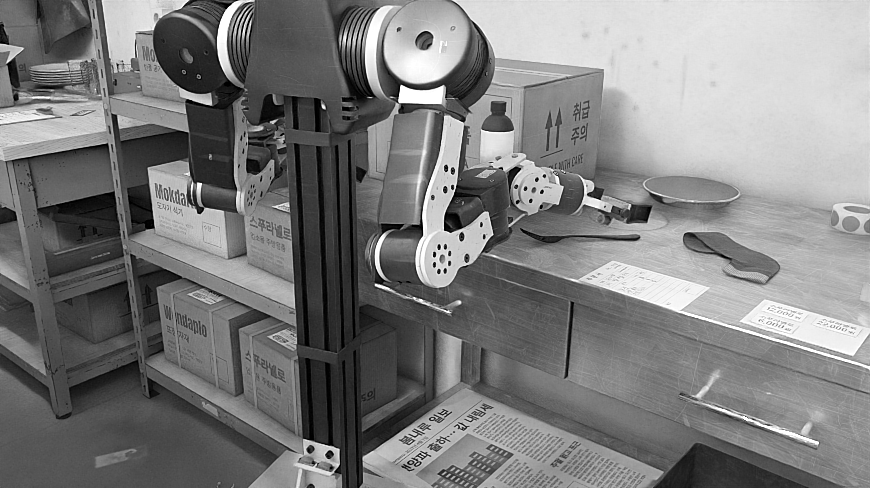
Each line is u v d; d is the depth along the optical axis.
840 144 1.349
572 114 1.422
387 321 2.242
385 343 2.016
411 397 2.119
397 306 1.334
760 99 1.415
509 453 1.689
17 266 2.246
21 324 2.482
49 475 1.963
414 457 1.670
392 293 1.269
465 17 0.767
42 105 2.410
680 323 0.979
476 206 0.826
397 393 2.137
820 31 1.322
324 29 0.803
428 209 0.763
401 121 0.796
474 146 1.361
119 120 2.206
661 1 1.484
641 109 1.568
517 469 1.636
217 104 0.953
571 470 1.635
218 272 1.917
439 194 0.775
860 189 1.347
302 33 0.815
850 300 1.011
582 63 1.625
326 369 0.993
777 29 1.365
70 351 2.317
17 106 2.388
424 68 0.773
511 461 1.662
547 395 1.927
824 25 1.316
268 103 0.926
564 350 1.127
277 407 1.977
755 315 0.961
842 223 1.274
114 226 2.310
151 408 2.262
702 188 1.430
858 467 0.897
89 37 2.905
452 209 0.813
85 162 2.086
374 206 1.369
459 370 2.105
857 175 1.344
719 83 1.454
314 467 1.020
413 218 0.763
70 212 2.325
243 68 0.871
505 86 1.289
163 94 1.965
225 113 0.951
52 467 1.994
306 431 1.033
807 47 1.342
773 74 1.389
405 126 0.791
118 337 2.407
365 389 2.002
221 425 2.185
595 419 1.851
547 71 1.440
